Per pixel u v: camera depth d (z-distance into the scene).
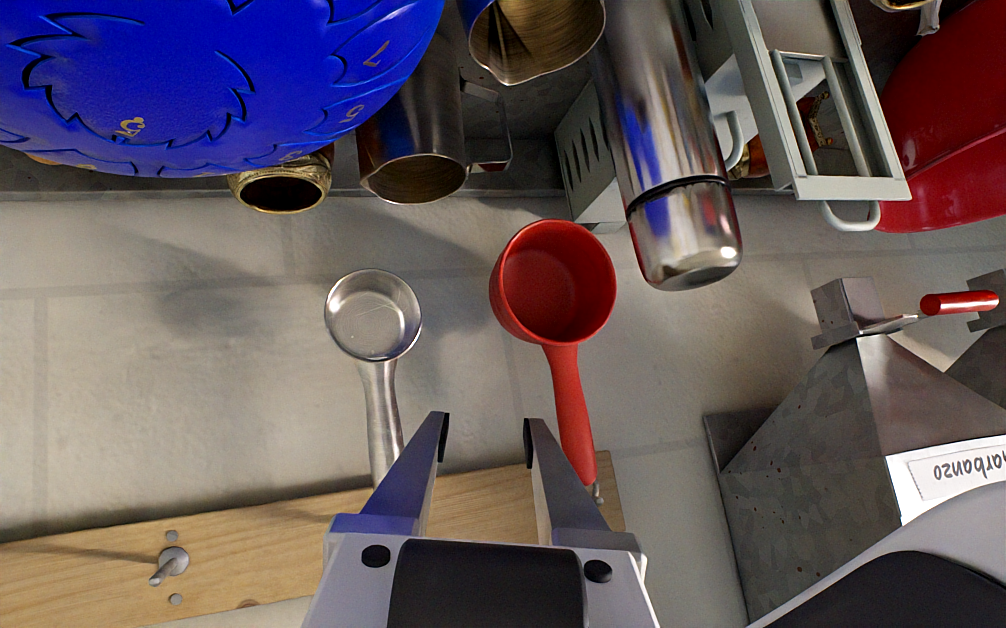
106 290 0.521
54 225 0.522
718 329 0.696
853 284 0.560
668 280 0.380
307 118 0.322
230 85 0.275
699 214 0.364
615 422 0.628
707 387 0.671
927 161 0.524
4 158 0.507
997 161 0.683
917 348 0.780
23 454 0.473
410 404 0.572
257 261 0.565
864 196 0.379
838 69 0.425
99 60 0.245
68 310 0.508
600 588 0.127
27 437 0.477
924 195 0.697
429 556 0.111
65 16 0.229
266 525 0.488
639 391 0.646
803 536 0.537
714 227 0.363
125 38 0.238
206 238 0.557
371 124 0.461
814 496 0.523
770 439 0.590
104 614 0.441
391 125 0.452
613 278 0.547
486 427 0.587
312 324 0.565
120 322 0.518
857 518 0.483
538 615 0.103
